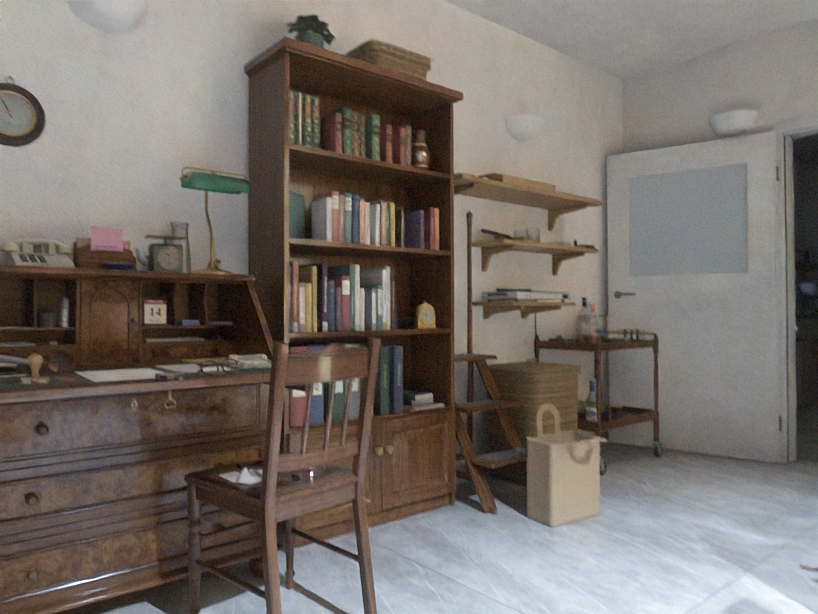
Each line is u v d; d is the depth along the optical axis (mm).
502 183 3222
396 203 3122
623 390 4243
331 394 1648
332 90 2800
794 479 3340
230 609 1908
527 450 2755
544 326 3943
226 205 2583
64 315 2023
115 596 1991
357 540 1794
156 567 1898
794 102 3682
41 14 2148
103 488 1807
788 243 3739
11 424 1657
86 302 2039
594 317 4304
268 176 2483
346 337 2916
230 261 2592
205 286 2314
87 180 2240
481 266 3574
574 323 4152
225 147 2583
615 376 4278
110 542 1817
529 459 2743
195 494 1788
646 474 3472
